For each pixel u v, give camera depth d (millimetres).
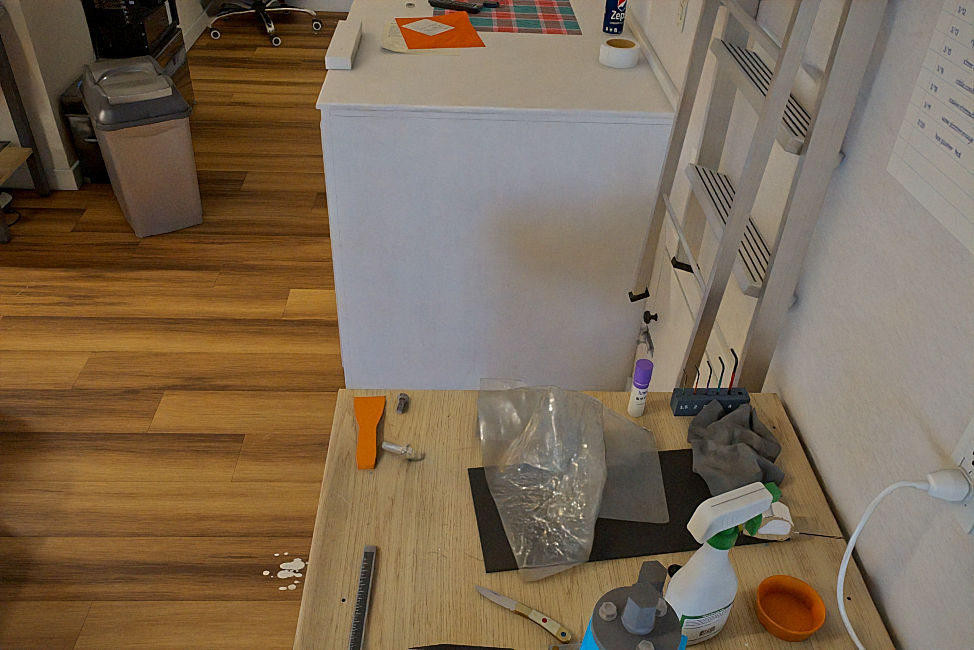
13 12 2929
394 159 1964
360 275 2165
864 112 1068
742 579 1015
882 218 1020
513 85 2010
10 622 1797
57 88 3196
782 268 1205
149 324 2665
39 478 2127
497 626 949
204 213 3251
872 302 1041
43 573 1900
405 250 2122
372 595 975
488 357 2353
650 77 2094
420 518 1070
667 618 589
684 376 1372
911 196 956
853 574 1028
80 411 2331
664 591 996
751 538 1060
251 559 1955
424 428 1204
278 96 4239
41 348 2545
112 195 3335
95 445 2228
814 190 1126
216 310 2741
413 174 1990
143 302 2759
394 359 2346
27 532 1990
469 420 1221
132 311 2717
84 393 2391
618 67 2139
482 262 2152
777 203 1350
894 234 992
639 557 1035
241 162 3620
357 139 1929
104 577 1898
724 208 1446
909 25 965
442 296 2216
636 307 2259
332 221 2063
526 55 2189
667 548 1042
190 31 4756
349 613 954
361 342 2304
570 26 2406
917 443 937
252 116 4023
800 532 1078
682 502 1104
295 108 4124
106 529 2007
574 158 1977
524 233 2102
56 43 3183
